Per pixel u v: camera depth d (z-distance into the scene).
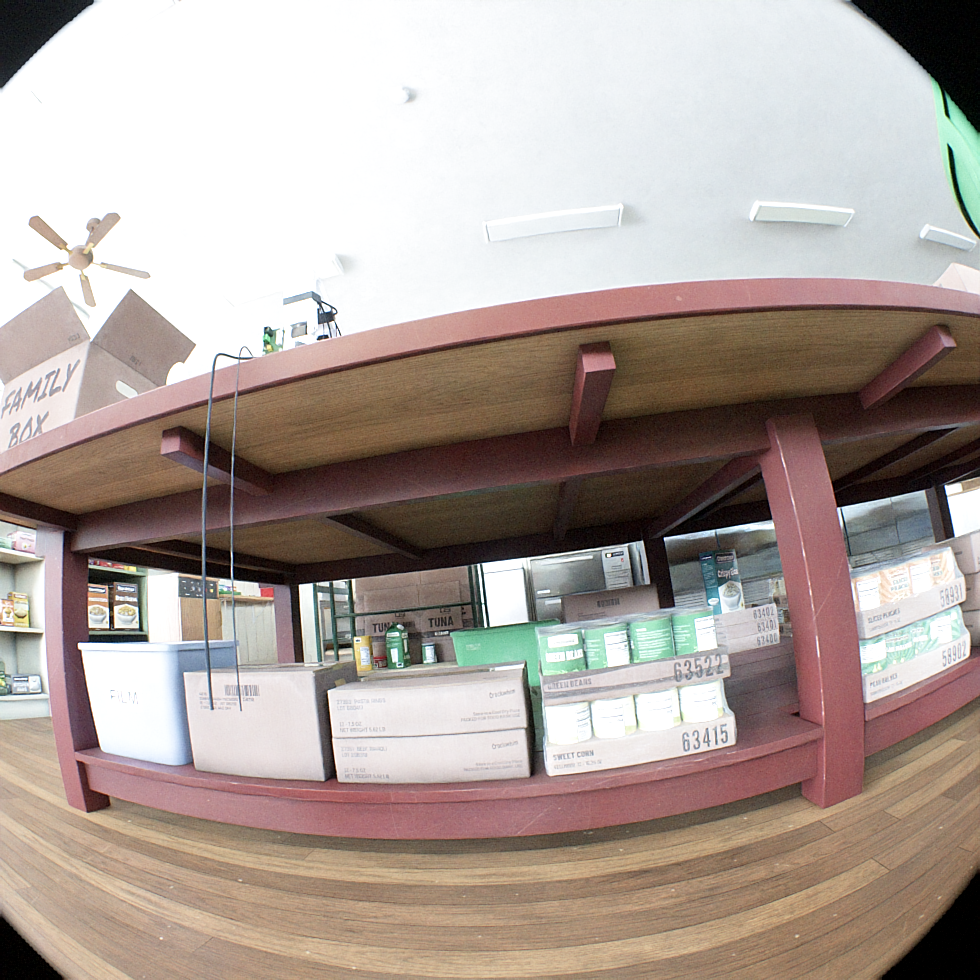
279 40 1.869
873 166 2.701
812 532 0.680
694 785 0.647
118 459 0.685
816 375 0.669
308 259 3.945
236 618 4.541
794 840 0.520
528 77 2.419
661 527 1.652
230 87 2.109
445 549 1.995
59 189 2.284
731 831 0.620
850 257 4.111
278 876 0.635
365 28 1.927
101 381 0.862
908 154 2.346
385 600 2.690
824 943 0.259
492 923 0.499
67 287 3.345
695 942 0.369
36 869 0.407
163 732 0.804
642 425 0.788
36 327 0.771
